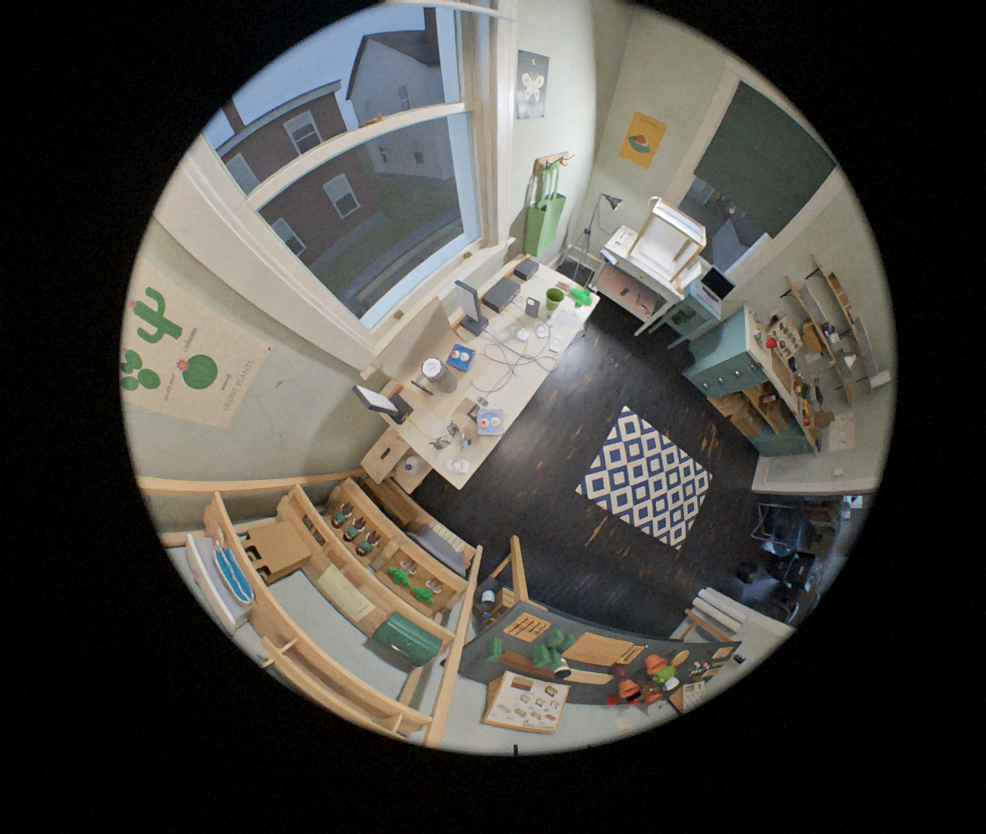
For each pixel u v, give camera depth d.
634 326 2.043
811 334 0.650
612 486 1.485
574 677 0.316
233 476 0.311
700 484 1.440
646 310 1.775
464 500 1.440
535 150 0.724
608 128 0.903
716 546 1.152
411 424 0.936
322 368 0.601
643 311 1.819
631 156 1.011
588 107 0.641
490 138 0.522
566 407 1.726
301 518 0.530
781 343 0.957
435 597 0.747
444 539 1.200
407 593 0.736
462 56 0.199
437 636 0.400
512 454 1.583
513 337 1.111
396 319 0.882
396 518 1.250
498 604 0.839
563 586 1.165
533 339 1.111
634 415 1.702
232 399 0.292
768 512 1.167
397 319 0.888
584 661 0.371
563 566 1.242
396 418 0.894
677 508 1.374
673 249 1.355
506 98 0.380
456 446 0.910
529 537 1.343
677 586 1.040
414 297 0.898
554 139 0.735
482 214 0.882
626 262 1.429
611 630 0.783
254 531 0.308
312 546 0.491
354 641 0.279
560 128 0.687
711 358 1.458
